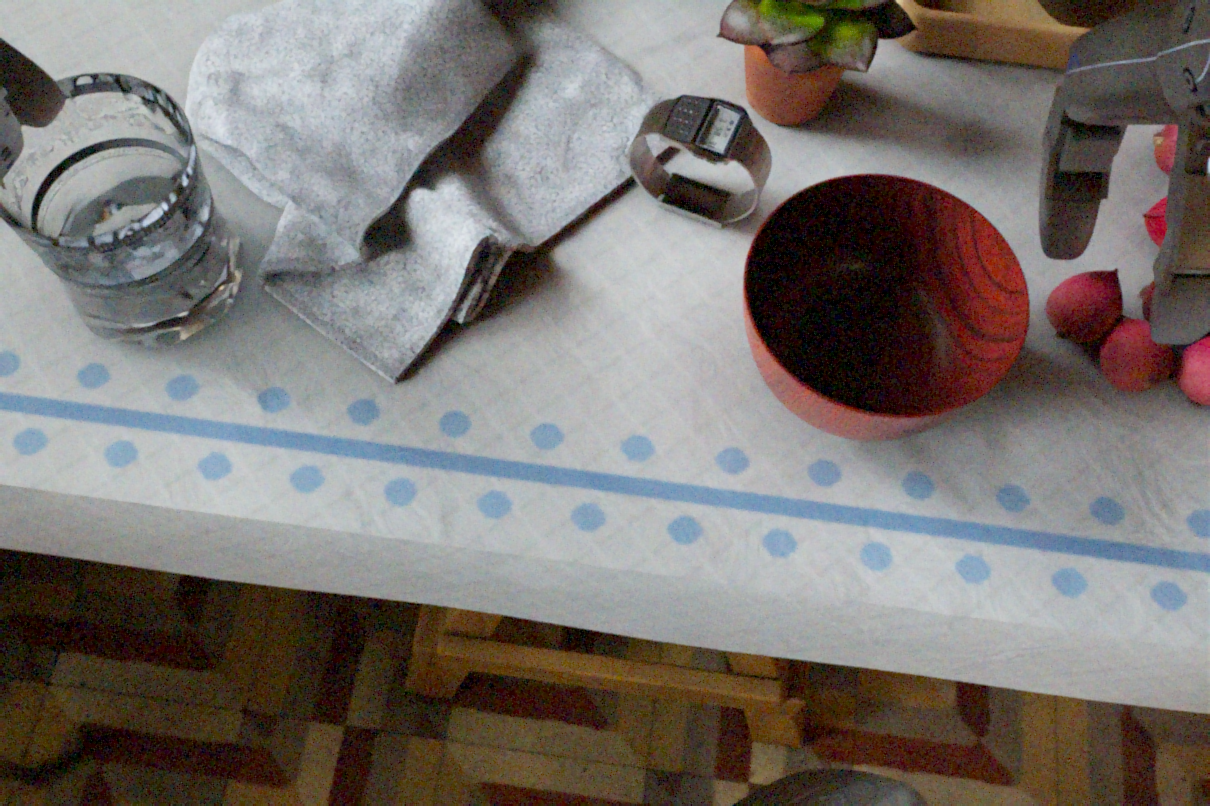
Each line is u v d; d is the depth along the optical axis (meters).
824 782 0.592
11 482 0.532
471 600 0.591
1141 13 0.427
